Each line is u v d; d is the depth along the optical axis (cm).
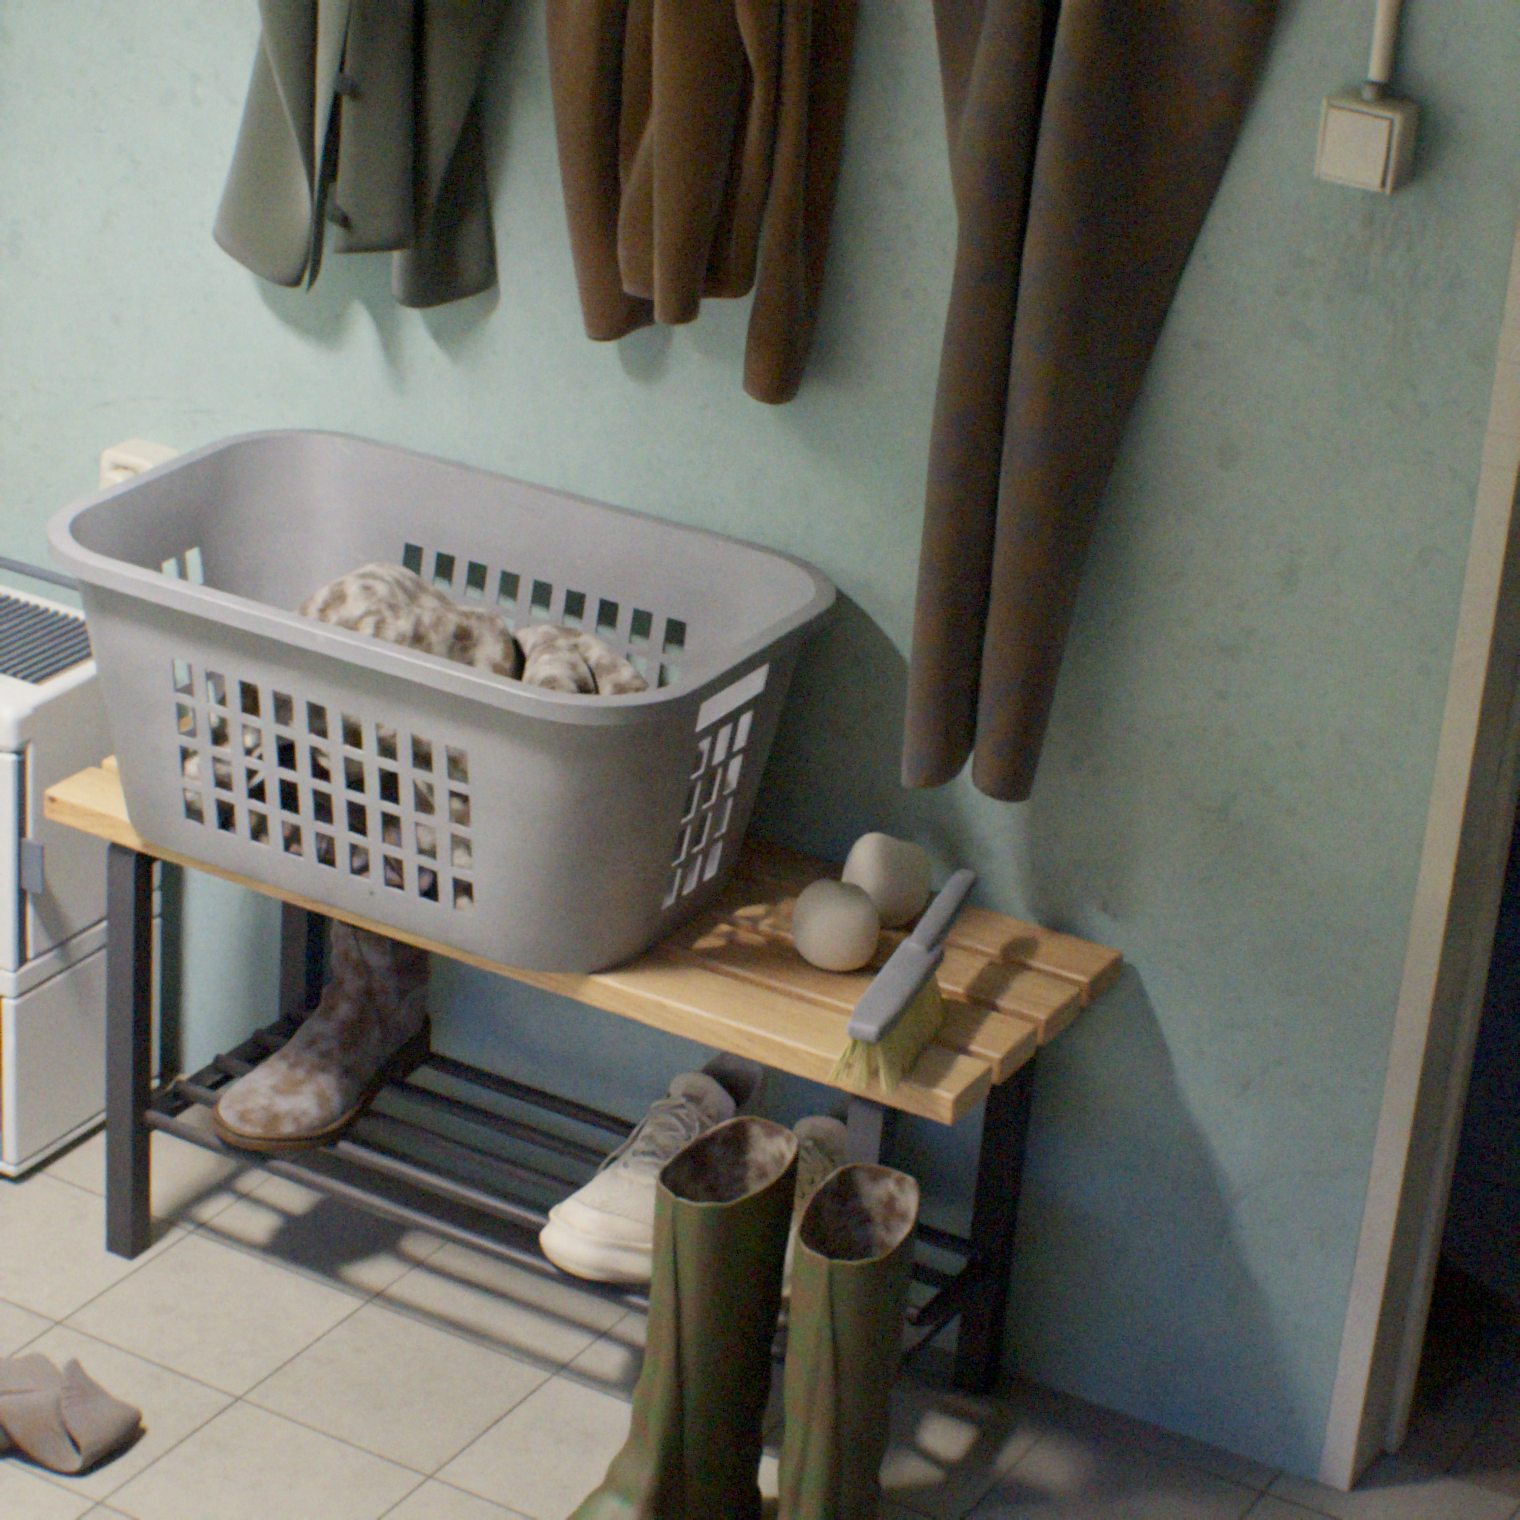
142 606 326.2
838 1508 314.3
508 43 337.7
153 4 355.0
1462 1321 370.7
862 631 339.3
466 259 343.4
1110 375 313.5
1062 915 338.6
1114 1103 342.2
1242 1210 339.2
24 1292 356.2
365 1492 332.4
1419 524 310.4
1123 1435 349.1
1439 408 306.3
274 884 333.4
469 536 351.6
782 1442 344.4
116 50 358.7
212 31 352.7
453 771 323.1
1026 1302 353.7
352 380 357.5
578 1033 369.0
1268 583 318.7
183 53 355.1
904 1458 343.5
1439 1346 366.3
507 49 337.9
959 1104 311.0
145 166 361.4
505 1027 373.2
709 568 340.6
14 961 362.8
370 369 356.1
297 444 356.3
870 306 328.6
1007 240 308.0
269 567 357.8
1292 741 322.3
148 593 322.5
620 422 344.6
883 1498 337.7
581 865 317.0
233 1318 355.4
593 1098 370.7
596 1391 349.5
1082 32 299.9
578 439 347.4
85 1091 378.8
